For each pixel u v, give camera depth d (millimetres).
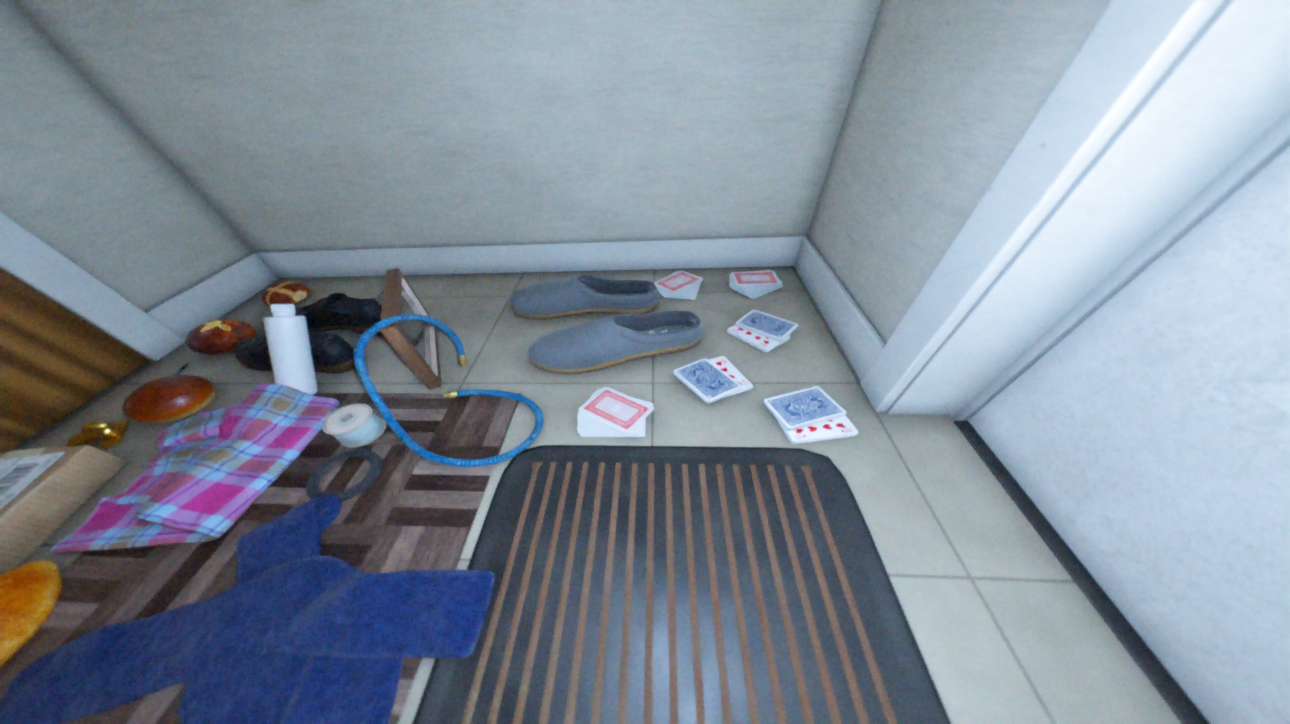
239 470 525
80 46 650
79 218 674
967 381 494
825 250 766
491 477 516
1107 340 369
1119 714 313
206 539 459
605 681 344
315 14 604
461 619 373
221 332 746
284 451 547
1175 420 321
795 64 626
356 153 767
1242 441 284
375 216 874
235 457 535
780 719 319
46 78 640
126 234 733
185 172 814
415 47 631
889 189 550
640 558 423
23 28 618
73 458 514
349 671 354
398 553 443
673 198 810
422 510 482
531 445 553
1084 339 389
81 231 676
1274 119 261
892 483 478
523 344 739
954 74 426
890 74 543
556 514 468
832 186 731
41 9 614
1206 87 249
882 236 569
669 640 365
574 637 371
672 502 471
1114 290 362
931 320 444
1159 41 239
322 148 763
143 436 608
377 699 335
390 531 464
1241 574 285
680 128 706
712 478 494
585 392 630
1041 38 329
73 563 455
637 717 325
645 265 932
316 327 803
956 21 422
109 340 700
